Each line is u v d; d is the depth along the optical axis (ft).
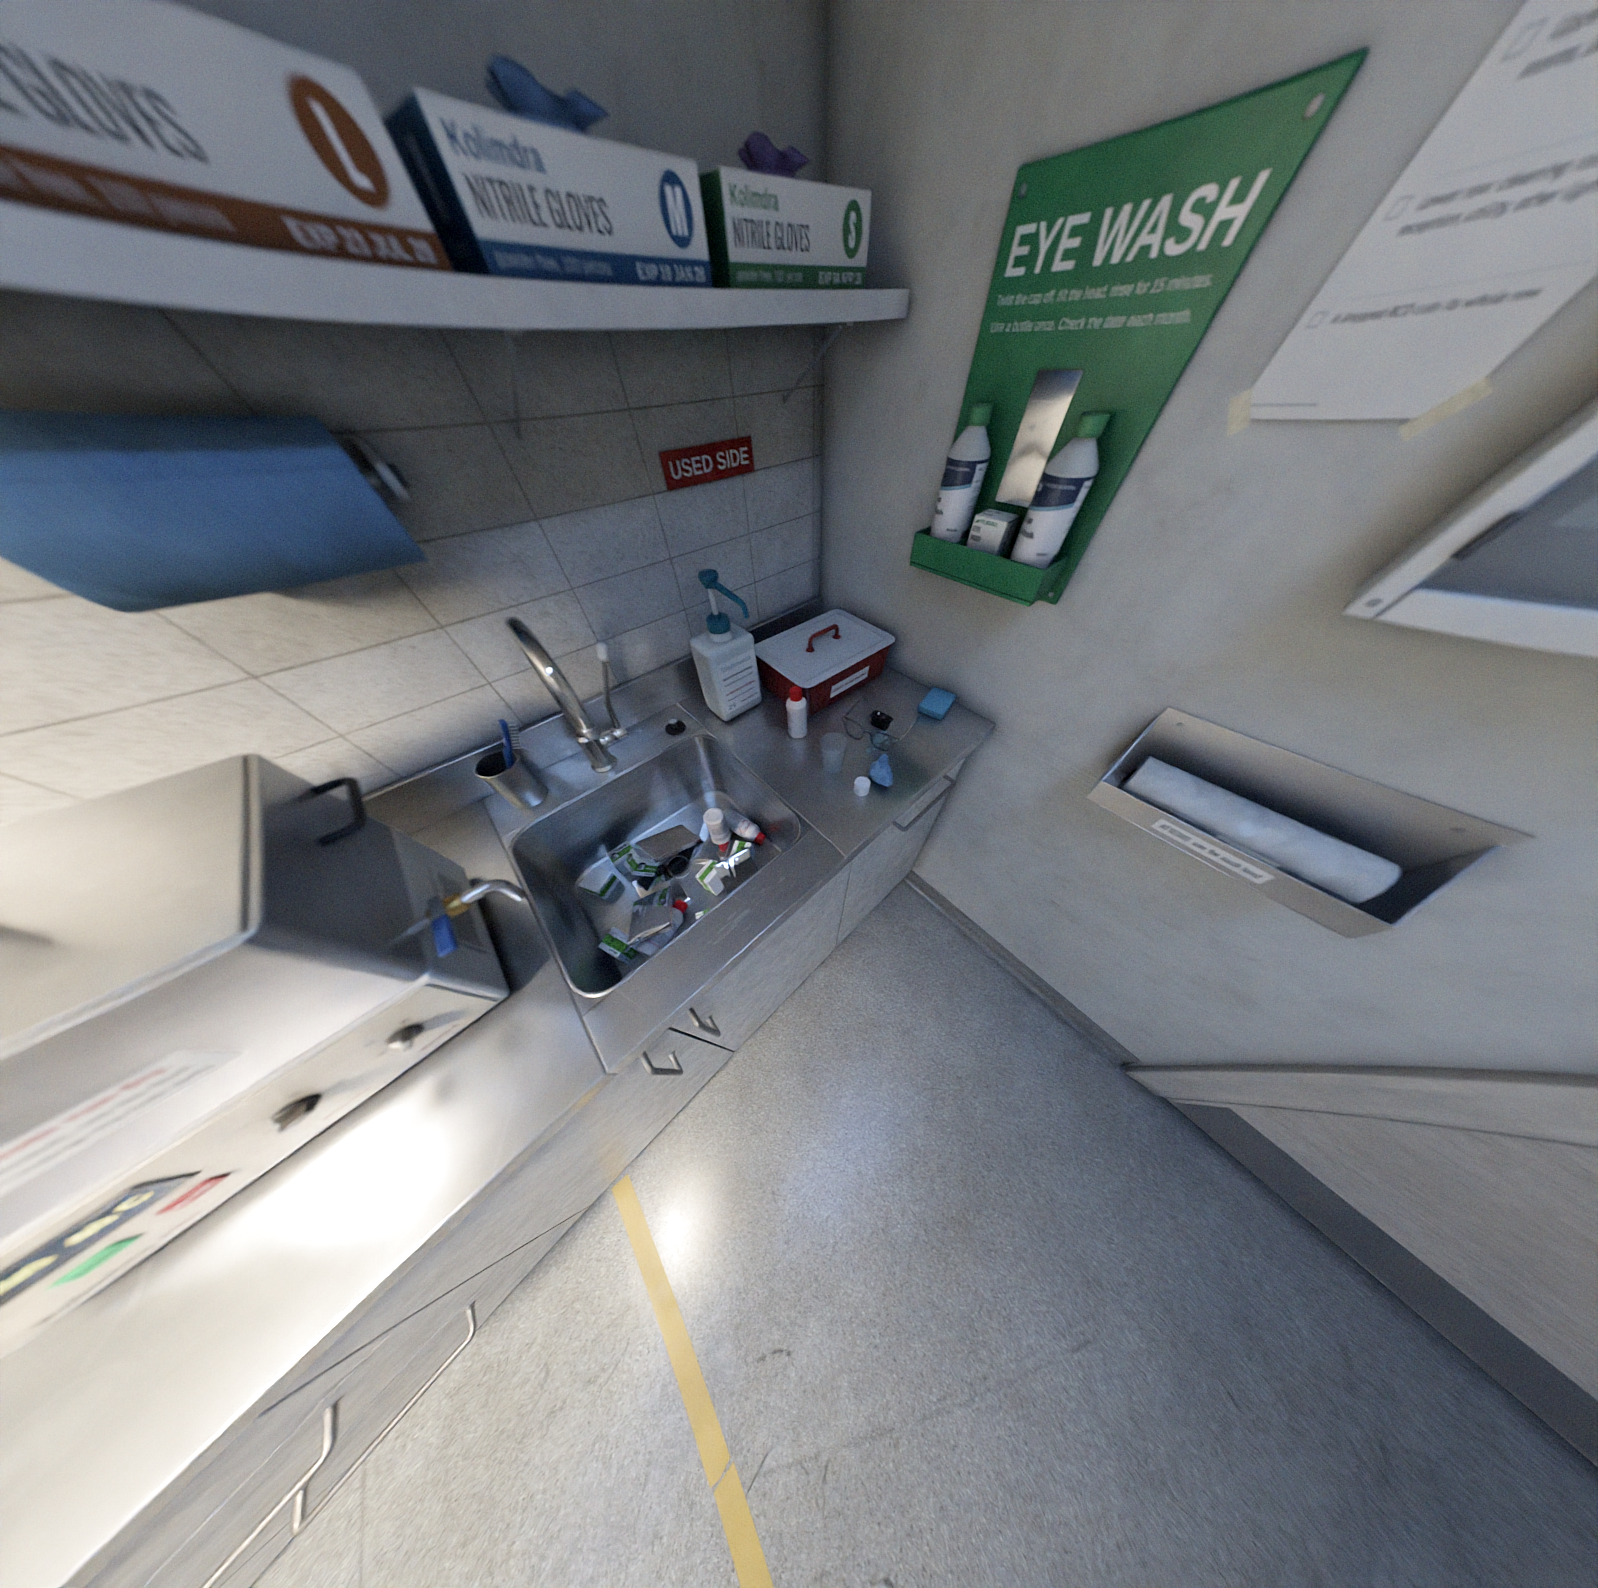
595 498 1.999
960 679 2.870
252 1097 1.182
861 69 1.728
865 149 1.821
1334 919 1.740
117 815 1.175
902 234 1.856
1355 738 1.653
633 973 1.783
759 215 1.461
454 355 1.500
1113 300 1.500
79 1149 0.999
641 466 2.054
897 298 1.887
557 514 1.934
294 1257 1.302
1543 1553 2.660
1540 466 1.063
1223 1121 3.353
